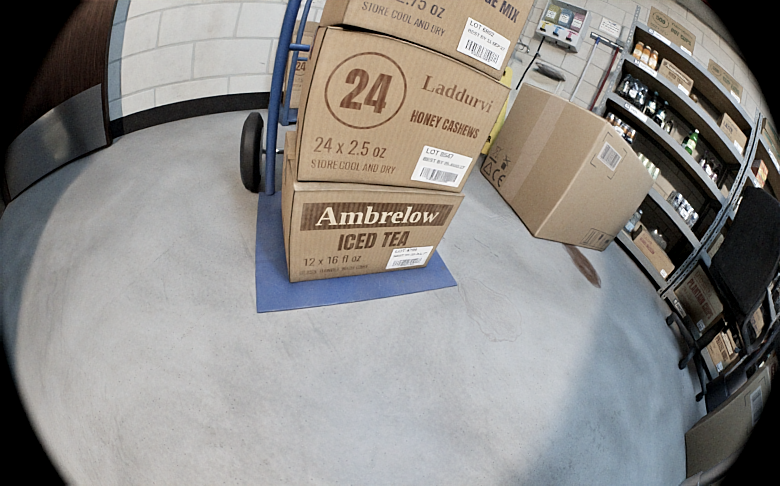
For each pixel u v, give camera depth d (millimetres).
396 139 304
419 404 334
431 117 293
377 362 369
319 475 221
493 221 830
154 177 490
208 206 487
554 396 390
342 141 283
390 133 295
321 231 359
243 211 512
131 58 383
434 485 241
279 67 358
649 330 695
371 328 411
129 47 333
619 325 639
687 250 1036
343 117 260
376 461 256
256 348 321
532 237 851
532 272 681
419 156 335
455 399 353
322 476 221
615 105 1181
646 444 286
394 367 370
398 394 339
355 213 360
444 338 436
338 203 334
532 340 488
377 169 330
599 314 644
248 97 976
